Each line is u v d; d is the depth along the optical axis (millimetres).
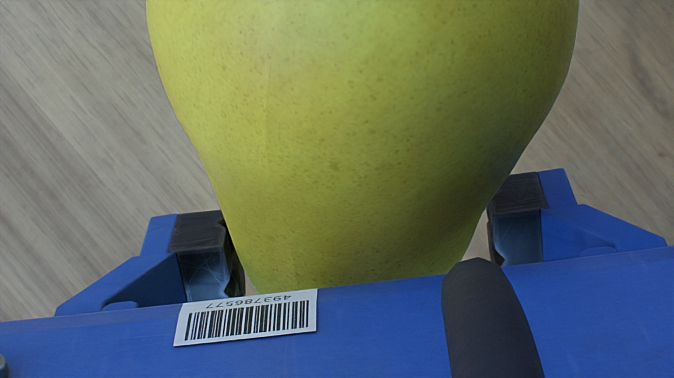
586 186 382
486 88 168
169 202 388
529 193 212
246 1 164
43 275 389
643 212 382
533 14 169
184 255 210
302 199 180
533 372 61
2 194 390
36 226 390
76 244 389
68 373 163
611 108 382
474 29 164
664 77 381
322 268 195
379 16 160
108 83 388
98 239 389
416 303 168
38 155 389
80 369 164
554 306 162
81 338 171
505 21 166
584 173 382
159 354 165
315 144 169
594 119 382
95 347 168
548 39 173
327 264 194
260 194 184
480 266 78
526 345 64
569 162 382
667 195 381
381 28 160
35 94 389
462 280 75
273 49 163
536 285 167
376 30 160
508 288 73
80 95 389
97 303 194
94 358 166
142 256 209
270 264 202
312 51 162
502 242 209
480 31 164
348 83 162
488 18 164
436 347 158
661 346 151
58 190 389
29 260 390
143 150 388
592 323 158
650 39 381
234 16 165
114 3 388
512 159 186
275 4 162
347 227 185
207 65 172
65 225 389
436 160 174
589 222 198
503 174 189
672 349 150
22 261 390
